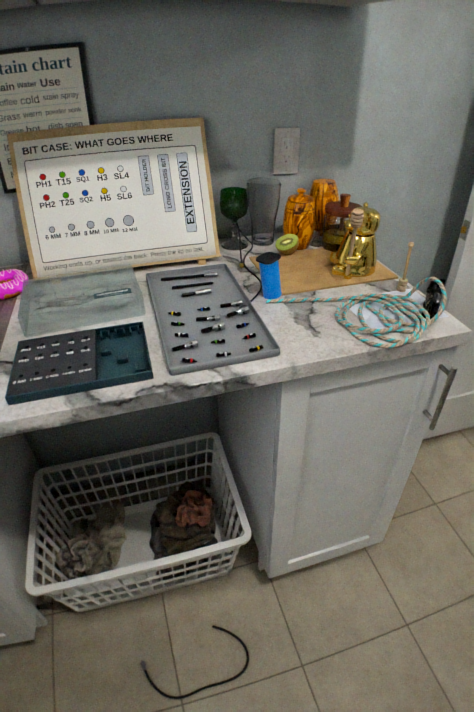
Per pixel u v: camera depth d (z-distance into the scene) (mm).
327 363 703
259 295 879
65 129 866
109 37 805
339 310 814
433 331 767
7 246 988
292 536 1078
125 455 1325
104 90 862
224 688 1016
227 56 894
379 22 933
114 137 897
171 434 1528
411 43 982
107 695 991
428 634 1117
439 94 1083
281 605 1200
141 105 903
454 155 1208
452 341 770
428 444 1714
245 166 1054
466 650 1072
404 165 1182
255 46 897
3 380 648
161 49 848
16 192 925
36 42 768
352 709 970
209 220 998
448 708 953
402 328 775
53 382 619
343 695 999
